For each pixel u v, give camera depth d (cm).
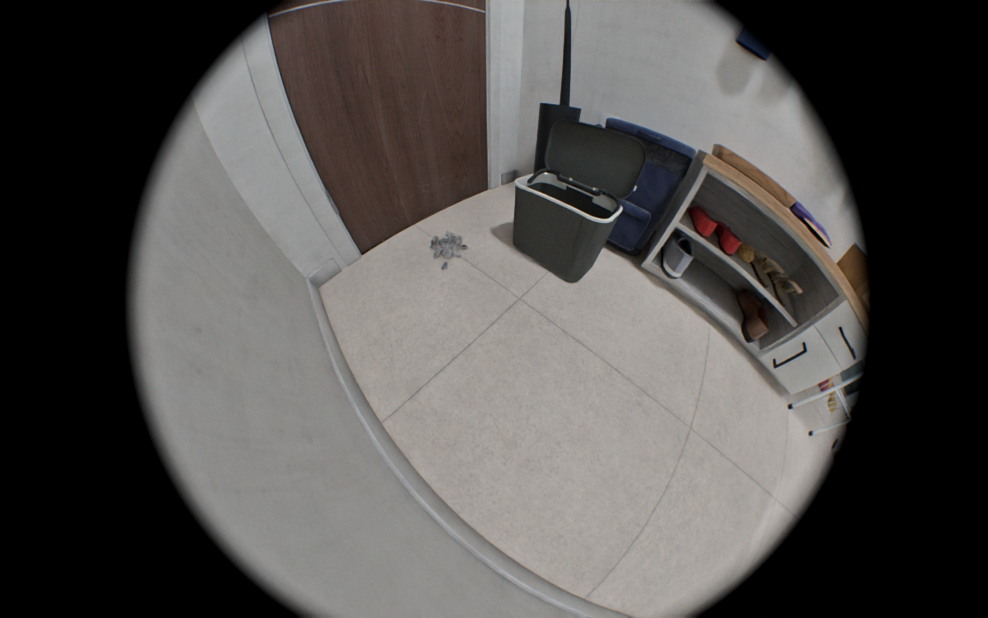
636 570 14.4
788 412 23.9
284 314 28.4
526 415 38.3
